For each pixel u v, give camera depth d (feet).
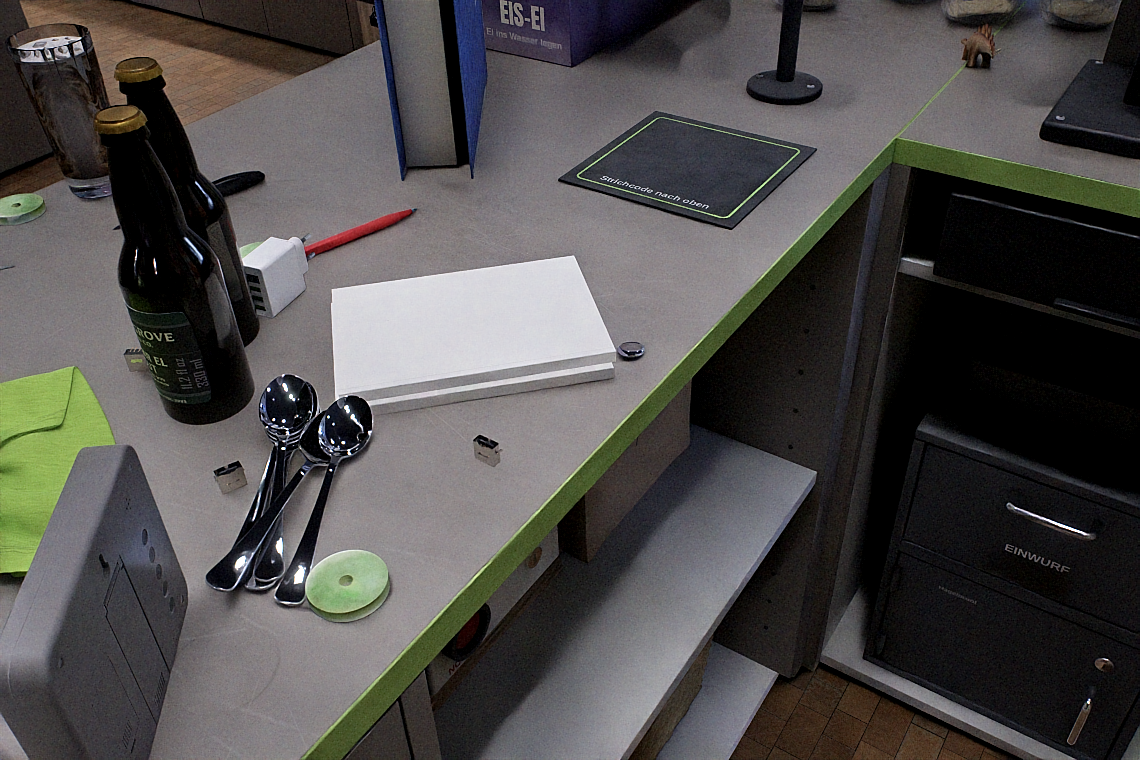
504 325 2.637
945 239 3.724
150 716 1.762
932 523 4.698
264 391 2.403
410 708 1.998
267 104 3.993
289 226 3.216
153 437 2.418
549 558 2.474
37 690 1.398
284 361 2.646
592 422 2.422
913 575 4.939
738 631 5.409
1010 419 4.496
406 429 2.418
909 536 4.819
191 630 1.963
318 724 1.792
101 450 1.737
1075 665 4.677
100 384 2.587
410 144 3.452
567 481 2.267
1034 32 4.402
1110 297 3.501
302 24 13.193
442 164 3.500
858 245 3.753
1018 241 3.575
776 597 5.086
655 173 3.426
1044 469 4.240
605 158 3.526
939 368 5.708
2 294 2.935
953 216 3.659
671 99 3.942
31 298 2.915
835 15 4.649
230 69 12.931
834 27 4.526
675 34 4.511
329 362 2.638
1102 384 4.253
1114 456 4.293
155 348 2.296
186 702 1.835
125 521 1.716
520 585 2.386
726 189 3.322
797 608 5.040
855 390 4.325
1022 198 3.553
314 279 2.962
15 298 2.916
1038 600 4.590
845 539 4.994
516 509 2.198
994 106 3.807
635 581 3.999
